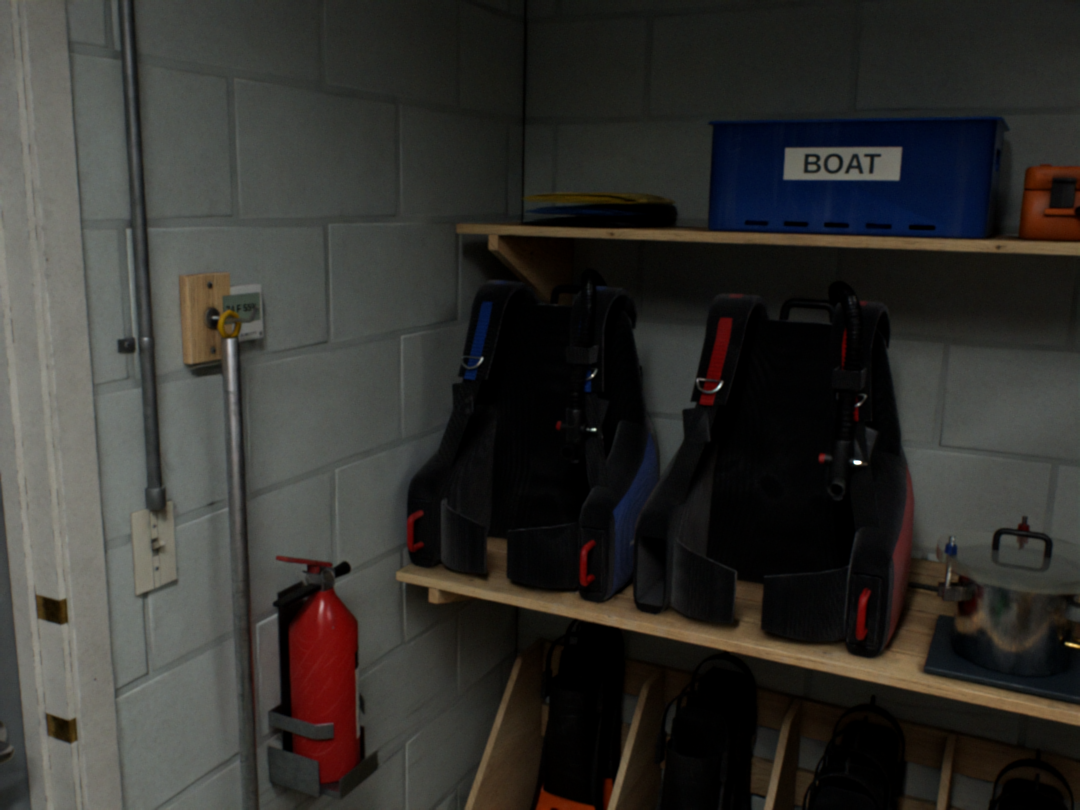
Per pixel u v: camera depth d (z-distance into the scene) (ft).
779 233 5.488
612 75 6.831
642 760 7.108
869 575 5.477
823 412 5.630
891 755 6.261
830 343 5.195
